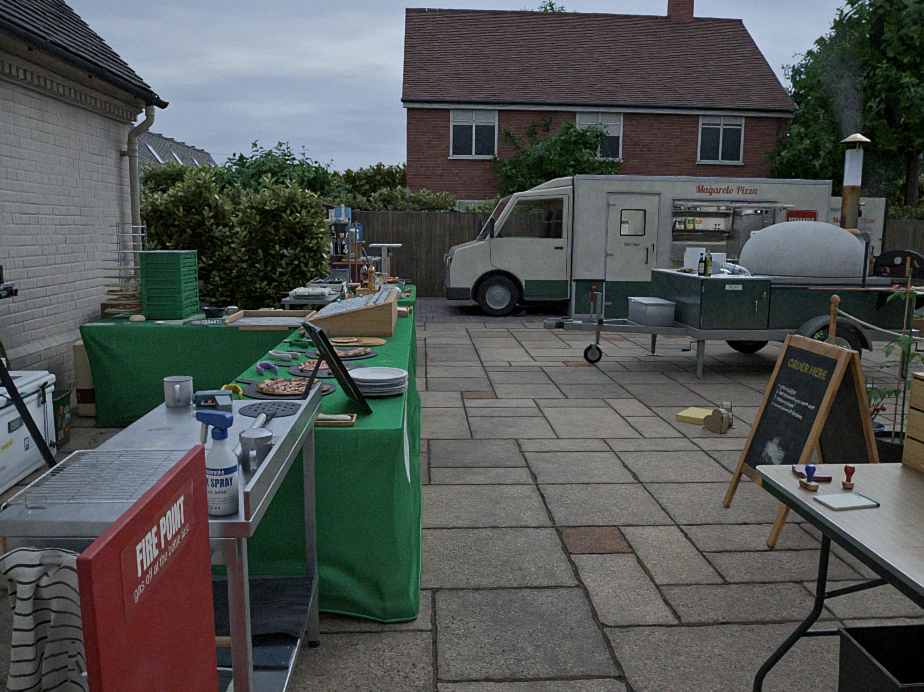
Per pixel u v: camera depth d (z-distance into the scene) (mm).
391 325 4517
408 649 2432
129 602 937
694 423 5382
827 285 6921
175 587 1119
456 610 2690
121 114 6425
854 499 1758
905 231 15739
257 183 16484
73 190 5698
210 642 1303
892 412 5762
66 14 6101
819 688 2220
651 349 8374
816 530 3437
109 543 879
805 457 3178
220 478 1372
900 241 15769
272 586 2299
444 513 3625
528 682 2257
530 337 9722
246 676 1443
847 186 7436
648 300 7527
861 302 6965
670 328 7200
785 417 3442
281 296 8516
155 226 8433
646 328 7272
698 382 6882
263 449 1637
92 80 5702
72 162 5675
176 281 5201
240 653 1434
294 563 2524
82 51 5376
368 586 2562
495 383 6751
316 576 2391
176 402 2232
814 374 3312
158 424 2033
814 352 3355
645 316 7288
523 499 3827
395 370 3024
